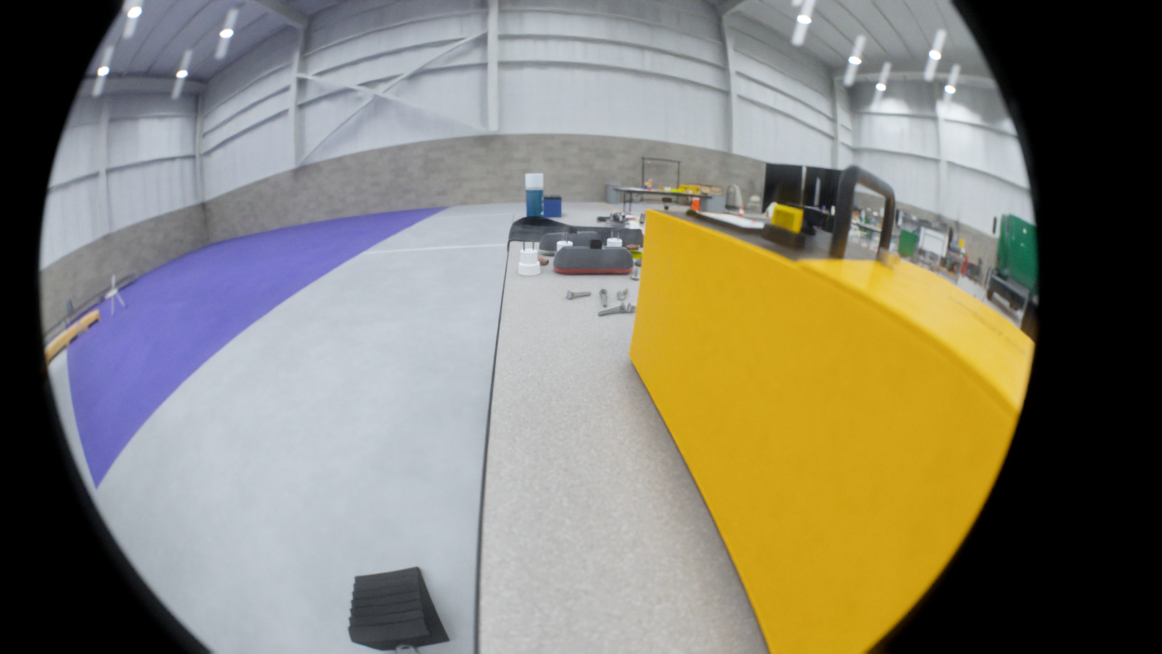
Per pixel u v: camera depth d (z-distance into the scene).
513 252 0.716
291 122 7.429
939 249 2.065
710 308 0.148
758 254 0.107
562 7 7.307
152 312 1.483
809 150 9.462
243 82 6.366
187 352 1.076
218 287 2.486
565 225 1.051
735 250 0.124
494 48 7.468
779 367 0.092
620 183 9.827
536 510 0.142
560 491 0.155
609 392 0.249
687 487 0.145
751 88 8.460
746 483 0.095
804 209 0.161
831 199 6.256
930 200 4.258
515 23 7.509
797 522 0.054
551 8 7.151
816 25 4.818
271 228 9.198
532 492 0.155
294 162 8.065
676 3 7.083
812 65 7.581
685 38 7.741
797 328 0.083
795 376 0.081
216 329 1.482
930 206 4.335
